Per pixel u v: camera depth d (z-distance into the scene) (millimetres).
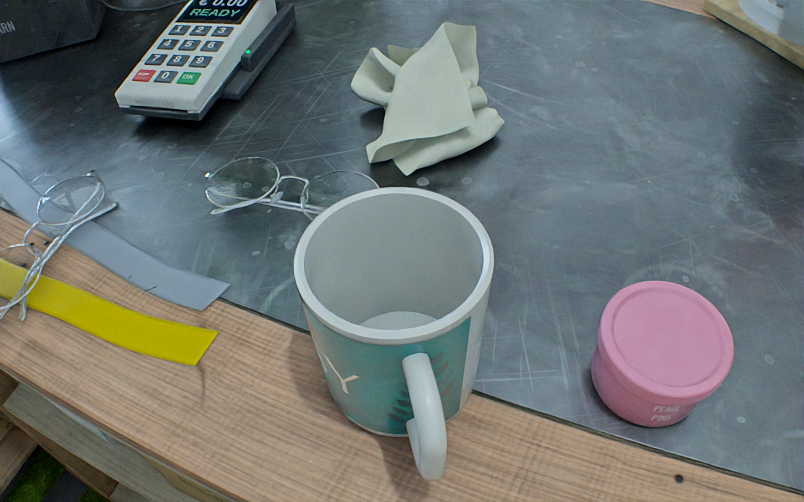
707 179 417
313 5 609
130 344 331
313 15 593
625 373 269
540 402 304
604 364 292
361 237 287
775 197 404
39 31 548
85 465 991
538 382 312
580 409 301
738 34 570
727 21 582
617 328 287
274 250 379
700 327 286
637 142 446
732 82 506
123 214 404
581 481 275
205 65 463
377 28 570
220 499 603
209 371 320
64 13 544
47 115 495
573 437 290
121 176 432
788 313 335
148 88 453
